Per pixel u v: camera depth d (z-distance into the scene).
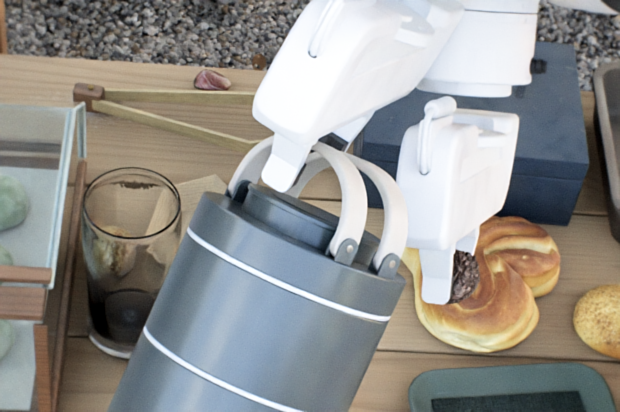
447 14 0.857
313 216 0.825
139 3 2.839
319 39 0.741
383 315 0.833
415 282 1.260
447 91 0.948
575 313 1.259
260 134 1.390
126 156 1.353
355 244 0.804
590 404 1.209
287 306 0.797
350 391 0.839
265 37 2.784
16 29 2.734
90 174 1.333
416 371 1.220
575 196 1.317
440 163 0.890
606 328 1.233
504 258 1.256
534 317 1.248
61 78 1.414
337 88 0.758
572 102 1.337
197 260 0.820
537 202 1.324
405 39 0.810
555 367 1.217
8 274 1.039
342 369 0.821
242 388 0.801
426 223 0.893
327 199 1.345
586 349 1.254
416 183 0.894
